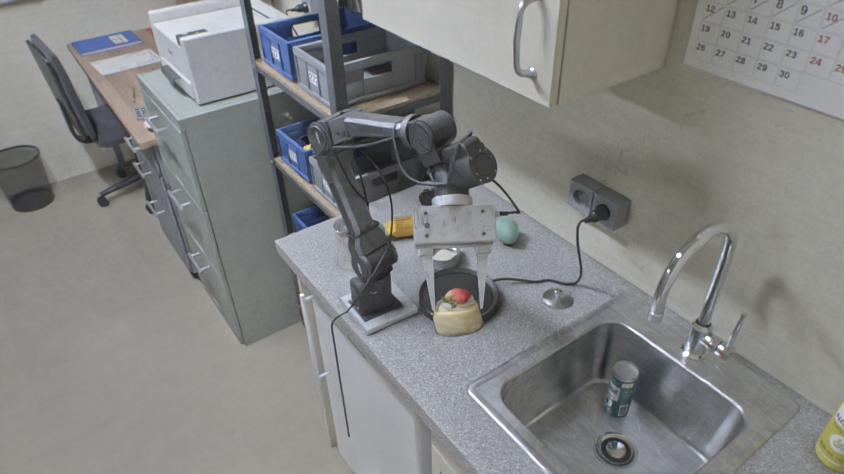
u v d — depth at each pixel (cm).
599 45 102.0
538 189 160.5
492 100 162.4
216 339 257.9
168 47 203.0
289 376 241.4
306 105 171.1
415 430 137.4
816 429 111.8
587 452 128.3
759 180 109.3
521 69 100.2
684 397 126.4
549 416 135.6
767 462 106.7
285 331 261.0
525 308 138.3
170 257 302.4
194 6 215.3
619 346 137.0
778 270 112.8
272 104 208.3
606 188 139.4
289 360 248.0
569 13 94.2
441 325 97.2
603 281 145.2
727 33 103.3
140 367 246.2
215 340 257.4
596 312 136.4
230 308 240.9
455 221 97.5
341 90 153.1
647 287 141.5
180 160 211.9
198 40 188.7
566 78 101.1
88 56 313.5
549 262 151.1
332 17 142.1
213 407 230.1
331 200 187.3
